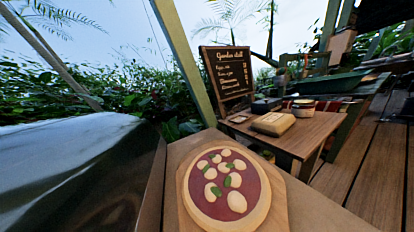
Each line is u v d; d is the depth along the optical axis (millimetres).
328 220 131
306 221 134
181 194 201
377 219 437
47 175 83
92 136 154
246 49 481
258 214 139
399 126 938
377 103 1469
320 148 422
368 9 1341
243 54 481
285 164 282
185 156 332
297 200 158
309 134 273
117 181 123
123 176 135
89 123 189
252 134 338
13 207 61
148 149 244
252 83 575
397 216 434
